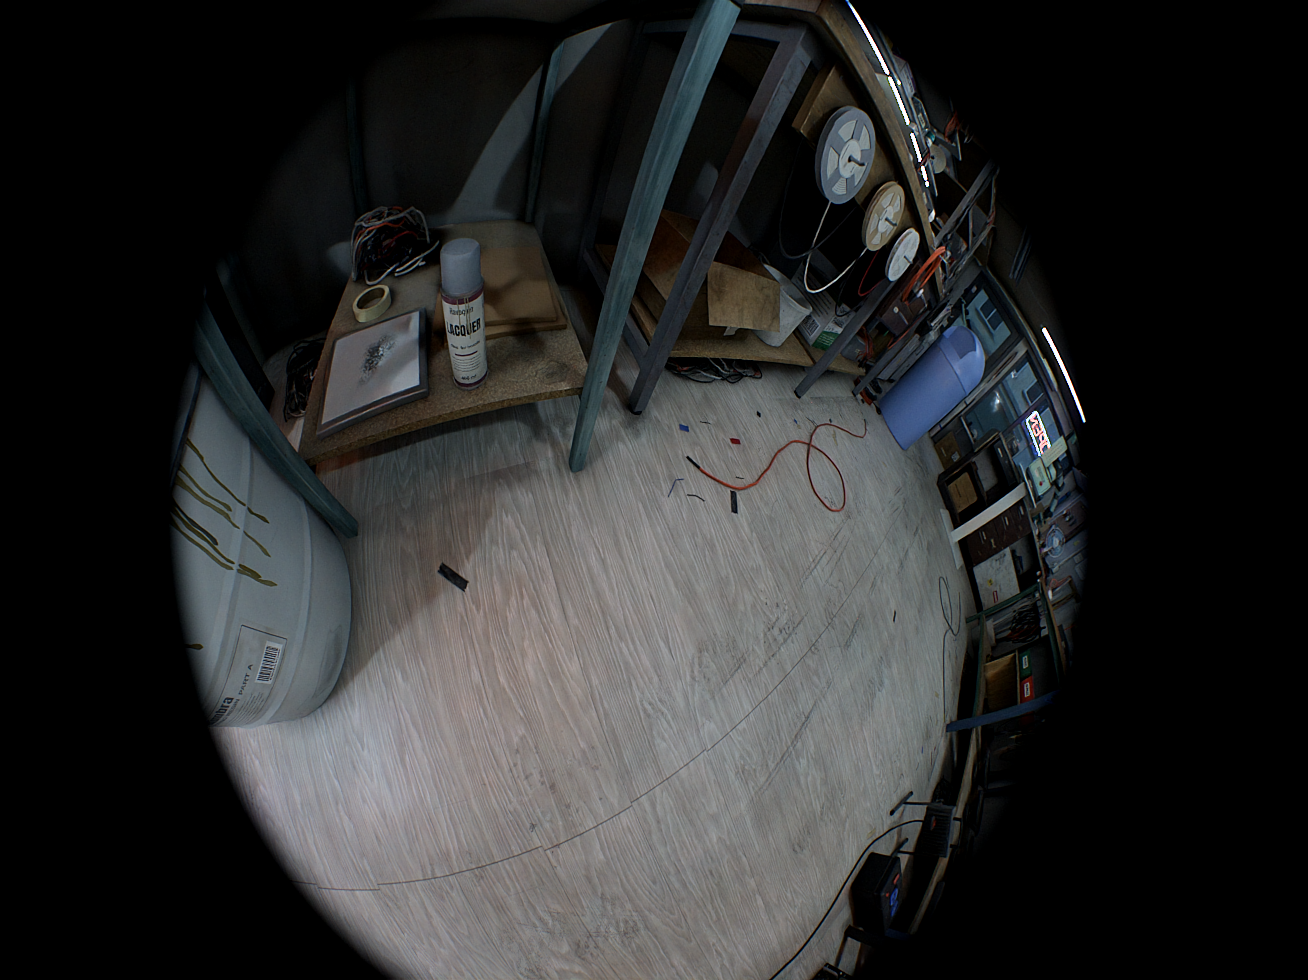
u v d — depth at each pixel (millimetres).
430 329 457
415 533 502
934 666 922
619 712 507
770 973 246
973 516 1639
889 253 522
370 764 299
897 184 317
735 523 781
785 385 1223
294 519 254
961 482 1793
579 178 707
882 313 782
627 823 416
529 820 370
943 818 337
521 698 462
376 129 282
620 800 434
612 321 378
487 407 444
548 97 439
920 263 580
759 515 825
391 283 473
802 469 1003
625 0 126
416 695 392
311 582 270
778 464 956
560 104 483
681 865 395
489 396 443
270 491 202
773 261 1284
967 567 1742
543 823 375
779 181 869
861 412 1574
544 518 614
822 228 878
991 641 1104
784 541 822
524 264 588
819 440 1148
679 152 208
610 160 642
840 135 227
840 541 932
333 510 359
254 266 244
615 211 855
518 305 519
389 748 330
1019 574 1239
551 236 846
